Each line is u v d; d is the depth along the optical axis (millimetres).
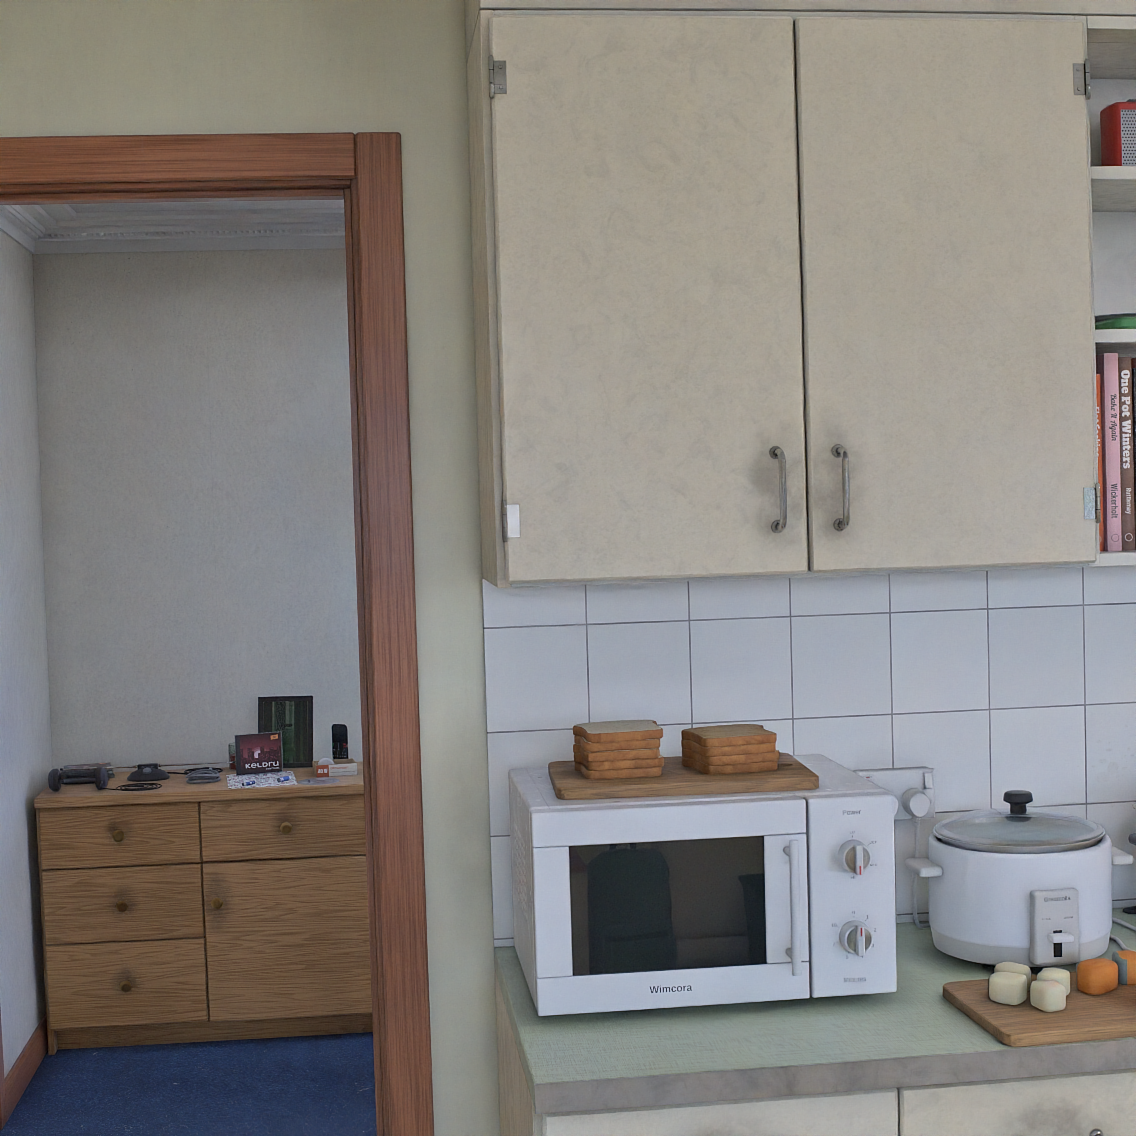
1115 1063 2030
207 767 5323
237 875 4998
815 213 2267
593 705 2562
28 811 4962
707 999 2185
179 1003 4991
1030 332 2306
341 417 5432
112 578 5366
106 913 4958
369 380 2500
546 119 2222
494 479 2250
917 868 2384
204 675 5409
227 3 2474
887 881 2207
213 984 5001
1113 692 2656
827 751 2606
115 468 5356
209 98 2475
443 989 2559
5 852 4628
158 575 5383
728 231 2254
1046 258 2306
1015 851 2323
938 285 2289
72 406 5334
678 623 2573
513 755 2551
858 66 2267
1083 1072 2051
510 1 2233
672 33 2237
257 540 5414
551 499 2239
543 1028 2157
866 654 2608
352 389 2537
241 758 5211
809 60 2259
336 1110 4466
